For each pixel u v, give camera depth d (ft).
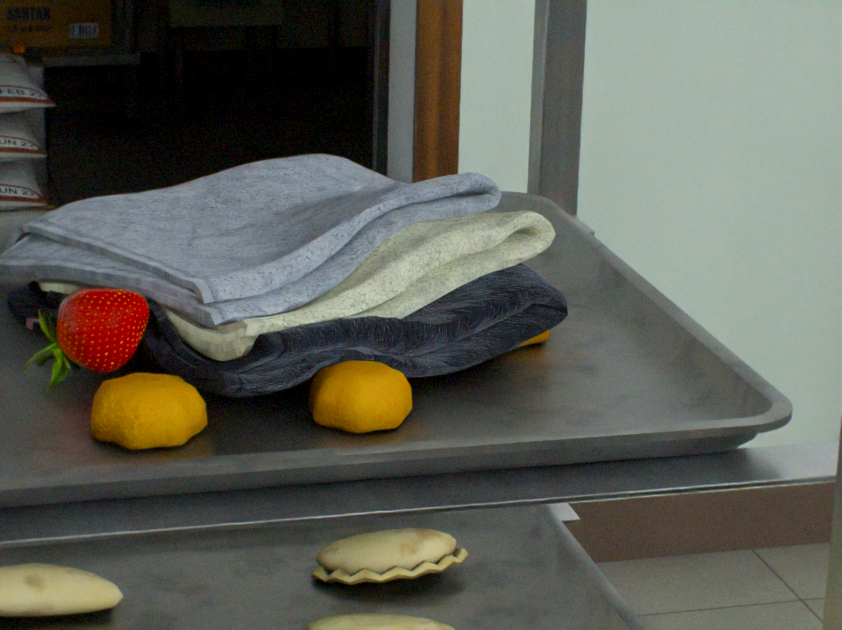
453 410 3.185
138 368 3.325
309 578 4.014
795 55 11.087
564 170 4.215
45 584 3.795
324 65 23.236
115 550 4.105
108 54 20.742
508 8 10.623
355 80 23.354
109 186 18.917
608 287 3.684
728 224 11.284
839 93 11.215
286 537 4.184
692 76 10.979
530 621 3.867
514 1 10.620
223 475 2.847
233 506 2.841
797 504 11.912
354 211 3.376
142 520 2.791
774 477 2.981
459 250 3.356
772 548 11.941
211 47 22.867
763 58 11.047
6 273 3.552
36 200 15.247
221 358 3.166
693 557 11.802
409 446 2.879
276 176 3.669
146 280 3.258
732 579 11.546
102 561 4.063
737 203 11.260
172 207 3.610
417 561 3.974
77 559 4.069
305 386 3.267
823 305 11.573
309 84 23.105
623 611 3.775
